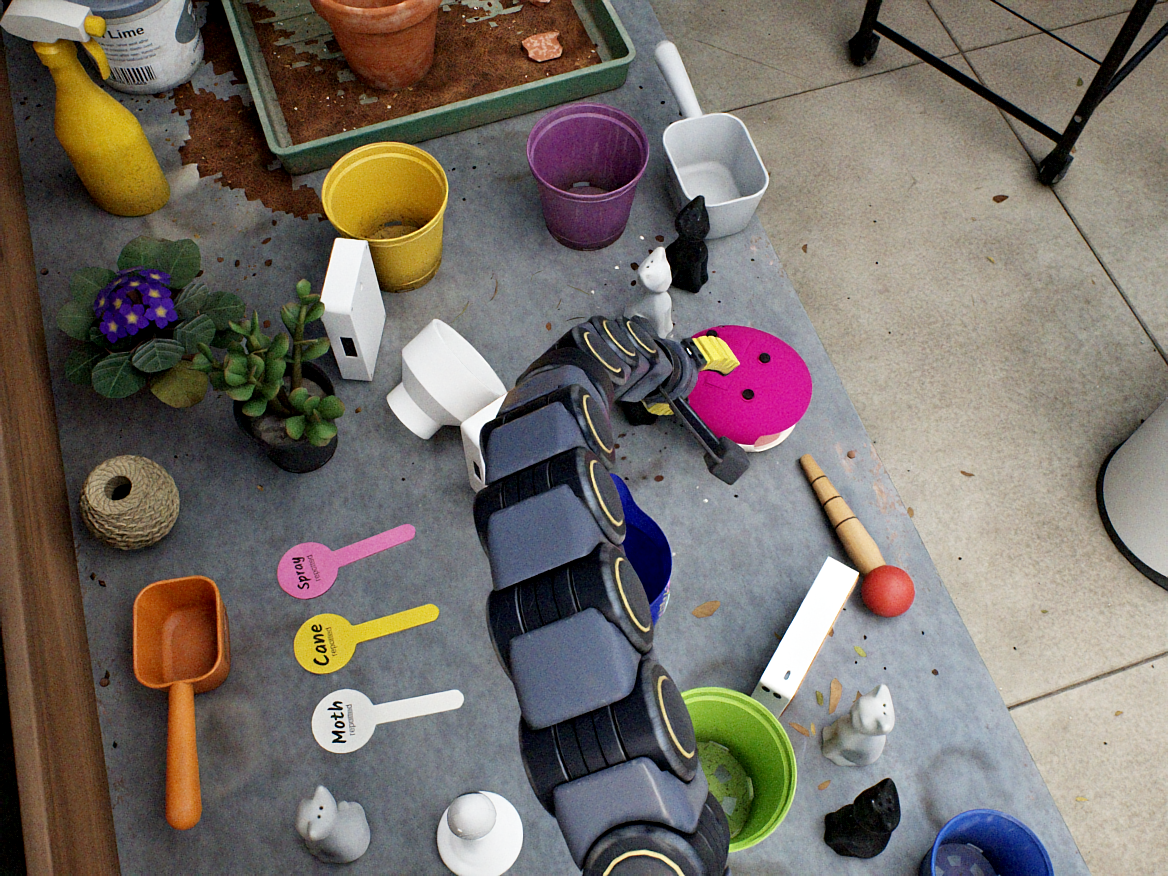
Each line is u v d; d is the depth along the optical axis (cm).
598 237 115.6
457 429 108.2
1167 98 243.9
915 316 217.7
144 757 93.9
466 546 102.8
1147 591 192.5
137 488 97.8
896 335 215.6
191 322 102.1
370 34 117.8
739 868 90.4
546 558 50.1
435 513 104.2
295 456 101.7
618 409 109.4
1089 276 222.3
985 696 96.9
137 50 121.1
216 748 94.3
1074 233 227.1
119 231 118.6
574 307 114.7
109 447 107.0
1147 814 175.8
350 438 107.7
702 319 114.2
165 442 107.3
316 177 122.1
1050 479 202.0
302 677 97.1
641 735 46.3
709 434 83.7
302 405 97.0
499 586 50.6
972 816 85.4
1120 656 187.3
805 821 92.1
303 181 121.8
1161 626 189.7
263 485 105.4
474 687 96.9
